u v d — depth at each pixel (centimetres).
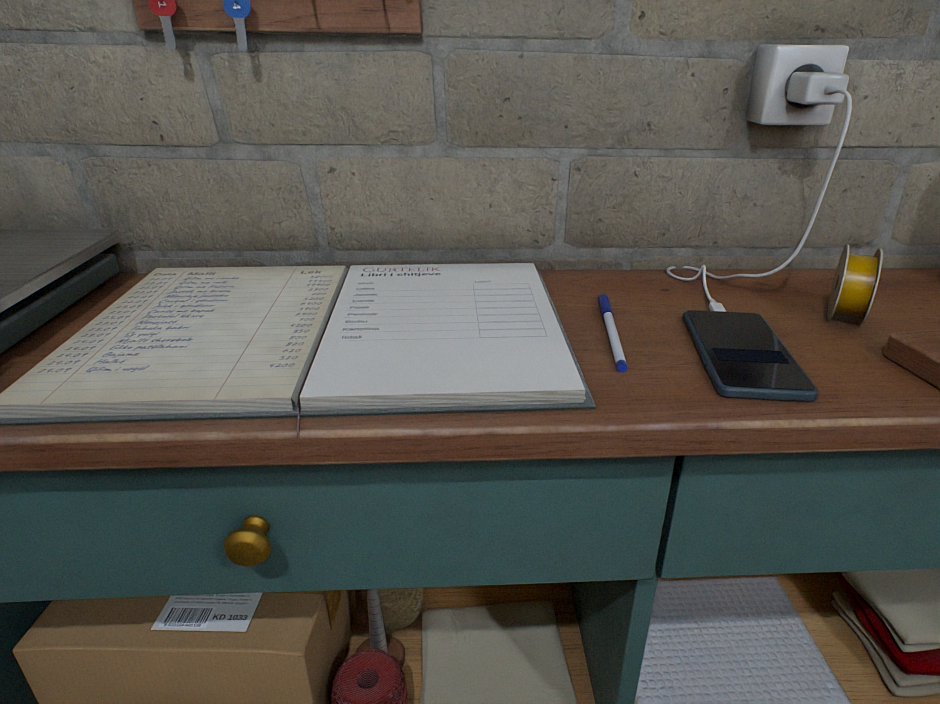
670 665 79.8
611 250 71.0
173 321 54.1
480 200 67.4
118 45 58.8
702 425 43.2
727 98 63.9
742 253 72.1
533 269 67.4
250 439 41.5
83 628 65.0
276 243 68.2
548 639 81.6
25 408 41.9
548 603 87.4
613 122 64.4
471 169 65.8
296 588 52.2
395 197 66.7
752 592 90.6
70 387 43.8
